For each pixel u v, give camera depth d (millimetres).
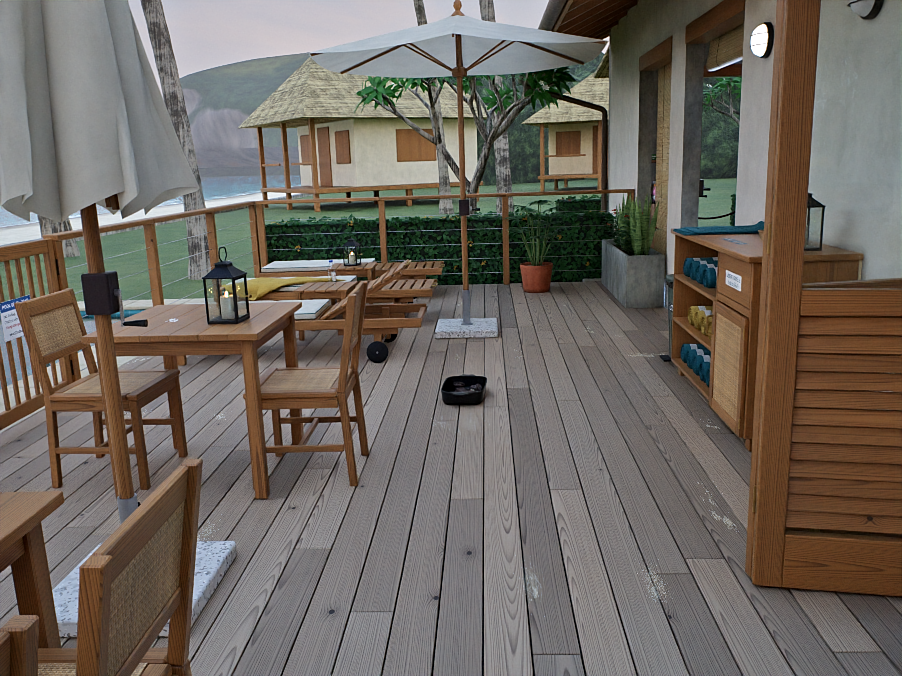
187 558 1509
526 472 3606
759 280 3540
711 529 2999
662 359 5373
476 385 4875
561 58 6667
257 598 2624
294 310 3780
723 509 3164
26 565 1615
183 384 5295
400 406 4653
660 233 8503
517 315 7265
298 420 3869
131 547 1236
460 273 9125
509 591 2615
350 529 3100
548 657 2261
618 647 2296
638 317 6989
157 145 2380
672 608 2485
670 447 3854
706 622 2404
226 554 2805
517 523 3103
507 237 8977
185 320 3533
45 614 1653
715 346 4097
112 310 2425
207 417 4569
